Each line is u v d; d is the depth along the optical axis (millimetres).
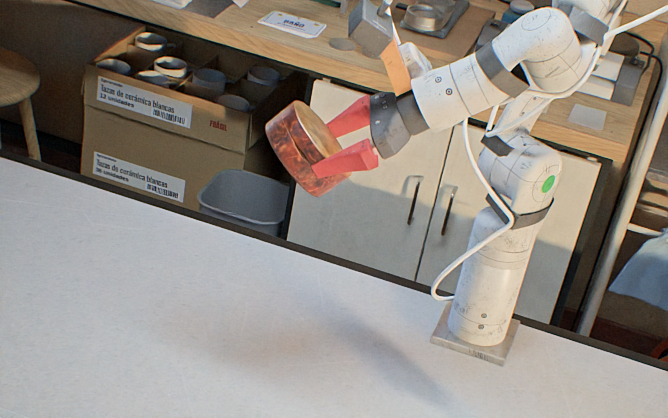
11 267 1851
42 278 1840
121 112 2957
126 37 3092
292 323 1852
